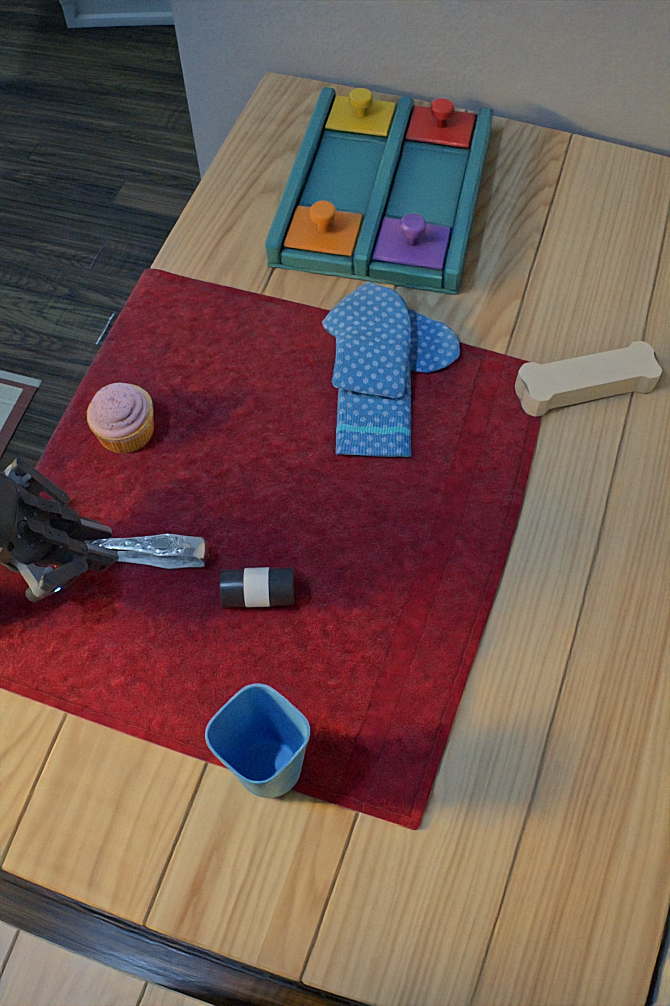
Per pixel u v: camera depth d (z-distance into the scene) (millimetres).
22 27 2417
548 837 803
